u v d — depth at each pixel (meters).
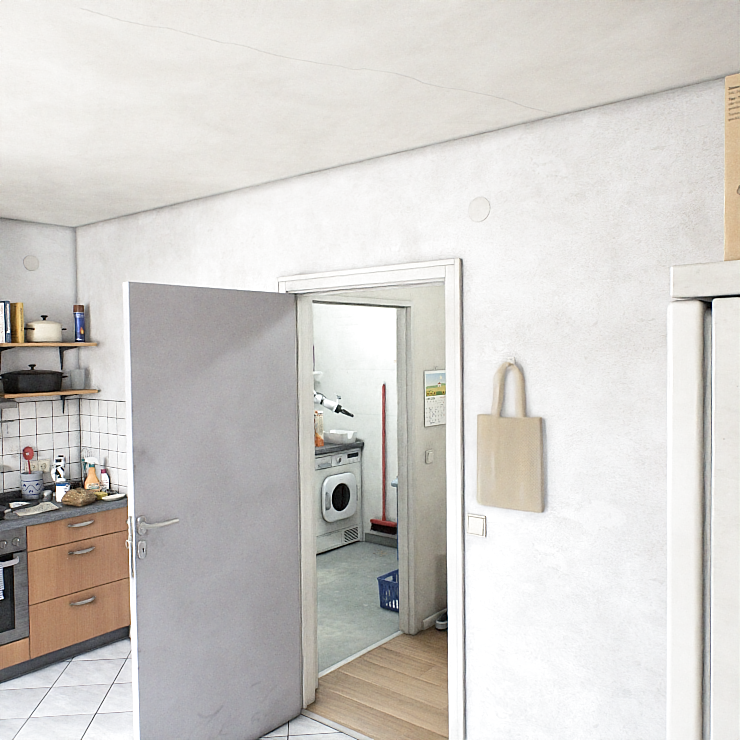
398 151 2.879
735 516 1.011
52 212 4.044
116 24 1.733
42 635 3.825
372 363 6.265
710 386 1.038
